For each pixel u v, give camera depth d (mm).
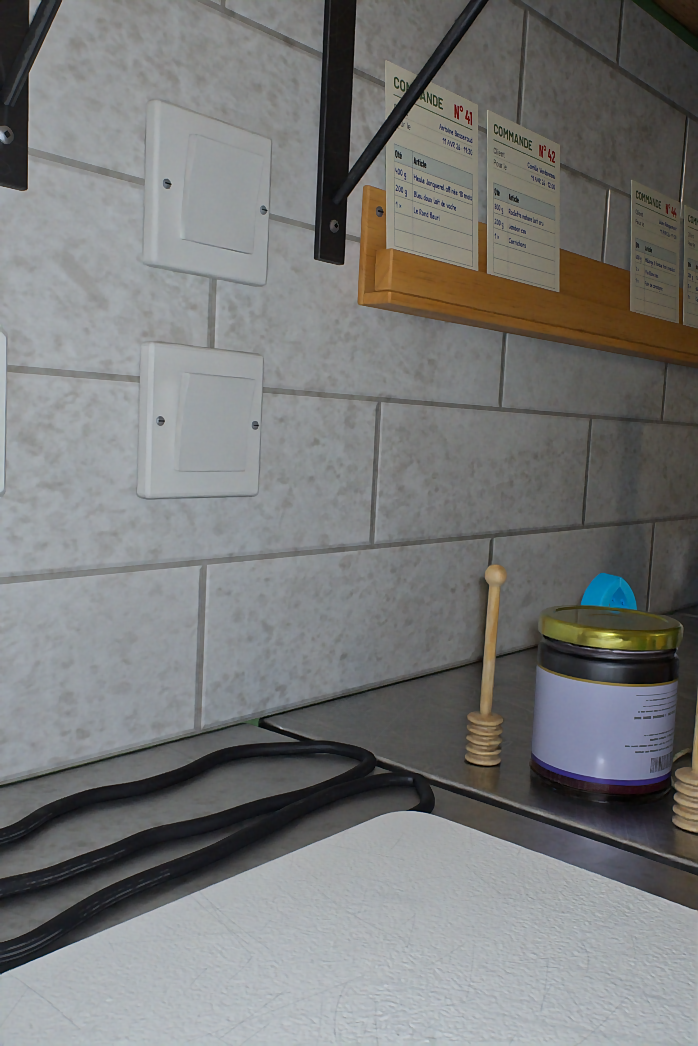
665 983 306
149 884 385
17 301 467
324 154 602
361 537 672
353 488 661
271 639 616
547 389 835
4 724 484
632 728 494
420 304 650
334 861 378
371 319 658
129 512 527
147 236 511
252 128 565
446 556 749
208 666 579
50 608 496
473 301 694
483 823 468
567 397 862
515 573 826
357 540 669
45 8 420
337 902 346
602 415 913
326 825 457
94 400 504
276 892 351
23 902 373
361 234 639
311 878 363
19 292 468
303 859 379
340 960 309
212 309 556
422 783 498
